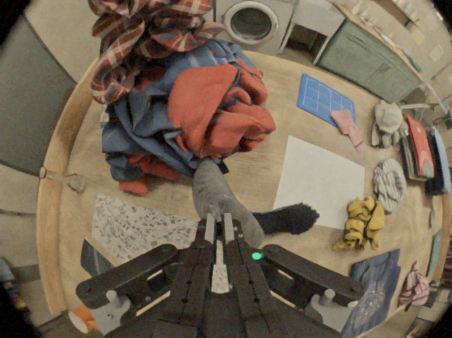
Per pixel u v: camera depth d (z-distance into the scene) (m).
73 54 0.908
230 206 0.128
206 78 0.227
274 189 0.372
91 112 0.389
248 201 0.361
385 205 0.355
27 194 0.659
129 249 0.305
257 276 0.053
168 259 0.066
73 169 0.338
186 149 0.258
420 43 0.675
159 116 0.229
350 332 0.227
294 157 0.396
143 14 0.155
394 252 0.327
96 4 0.076
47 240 0.223
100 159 0.355
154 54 0.197
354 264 0.317
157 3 0.132
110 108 0.219
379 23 0.937
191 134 0.234
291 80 0.468
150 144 0.233
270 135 0.407
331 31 1.139
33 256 0.559
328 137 0.423
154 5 0.134
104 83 0.189
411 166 0.386
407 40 0.836
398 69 1.080
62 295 0.200
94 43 1.144
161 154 0.241
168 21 0.166
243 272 0.056
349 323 0.229
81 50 0.998
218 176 0.241
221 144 0.253
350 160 0.411
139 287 0.051
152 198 0.345
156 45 0.188
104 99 0.182
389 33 0.972
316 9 0.941
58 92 0.918
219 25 0.229
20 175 0.570
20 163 0.564
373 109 0.489
